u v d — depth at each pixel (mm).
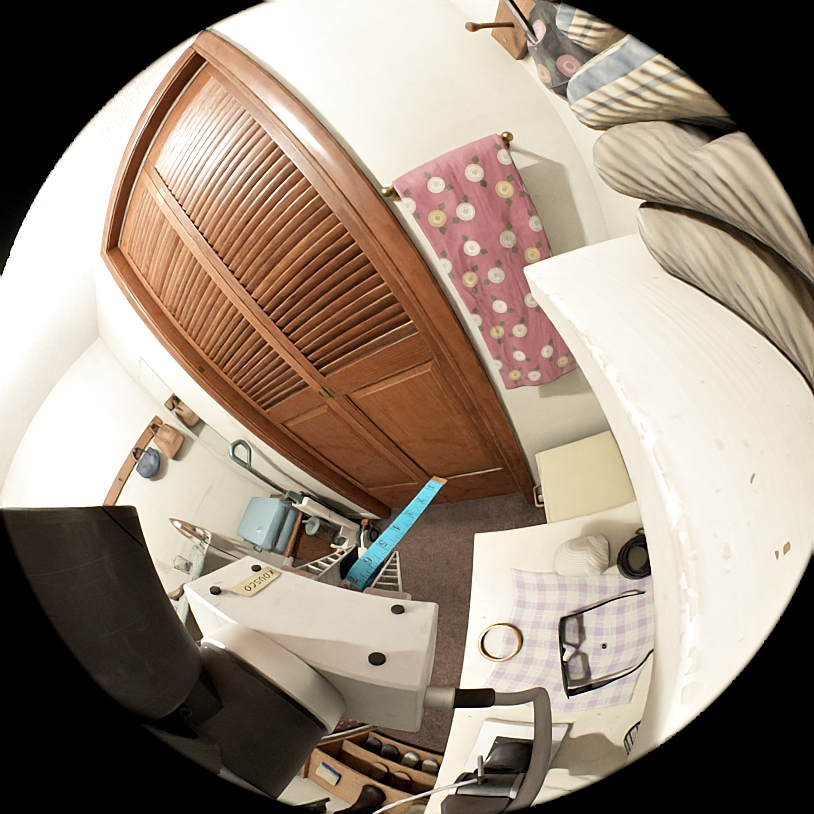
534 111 173
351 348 706
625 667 99
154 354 743
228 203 382
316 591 88
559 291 74
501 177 245
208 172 294
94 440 615
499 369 512
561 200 293
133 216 301
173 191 301
